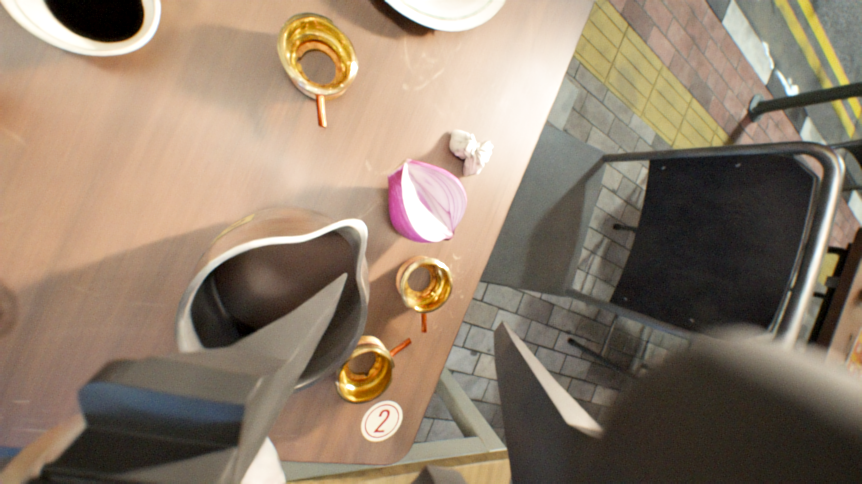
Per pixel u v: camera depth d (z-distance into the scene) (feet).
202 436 0.213
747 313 1.707
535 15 1.056
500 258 2.256
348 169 0.879
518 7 1.026
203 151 0.745
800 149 1.626
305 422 0.931
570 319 4.846
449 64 0.958
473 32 0.975
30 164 0.640
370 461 1.035
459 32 0.957
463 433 1.525
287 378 0.306
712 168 1.942
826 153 1.551
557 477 0.344
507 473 1.314
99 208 0.689
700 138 5.526
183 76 0.714
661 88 4.934
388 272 0.969
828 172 1.547
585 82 4.320
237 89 0.755
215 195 0.766
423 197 0.828
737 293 1.769
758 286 1.711
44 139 0.643
